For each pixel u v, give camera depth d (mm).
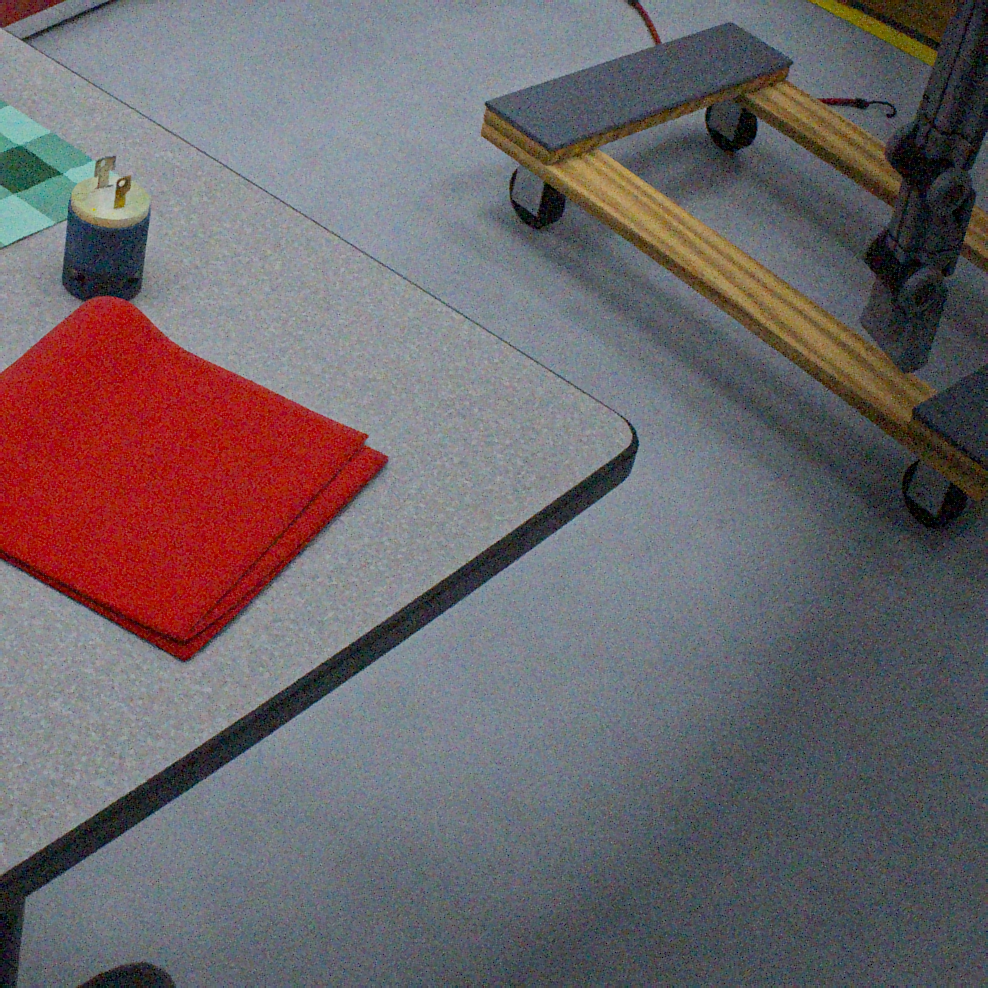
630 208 2344
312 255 1096
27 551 893
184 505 921
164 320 1040
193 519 913
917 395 2099
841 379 2112
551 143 2389
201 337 1032
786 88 2610
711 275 2249
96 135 1173
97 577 882
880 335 645
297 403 984
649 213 2339
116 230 1022
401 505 942
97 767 804
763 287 2238
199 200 1129
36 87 1210
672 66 2567
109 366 987
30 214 1104
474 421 995
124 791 795
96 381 979
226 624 873
